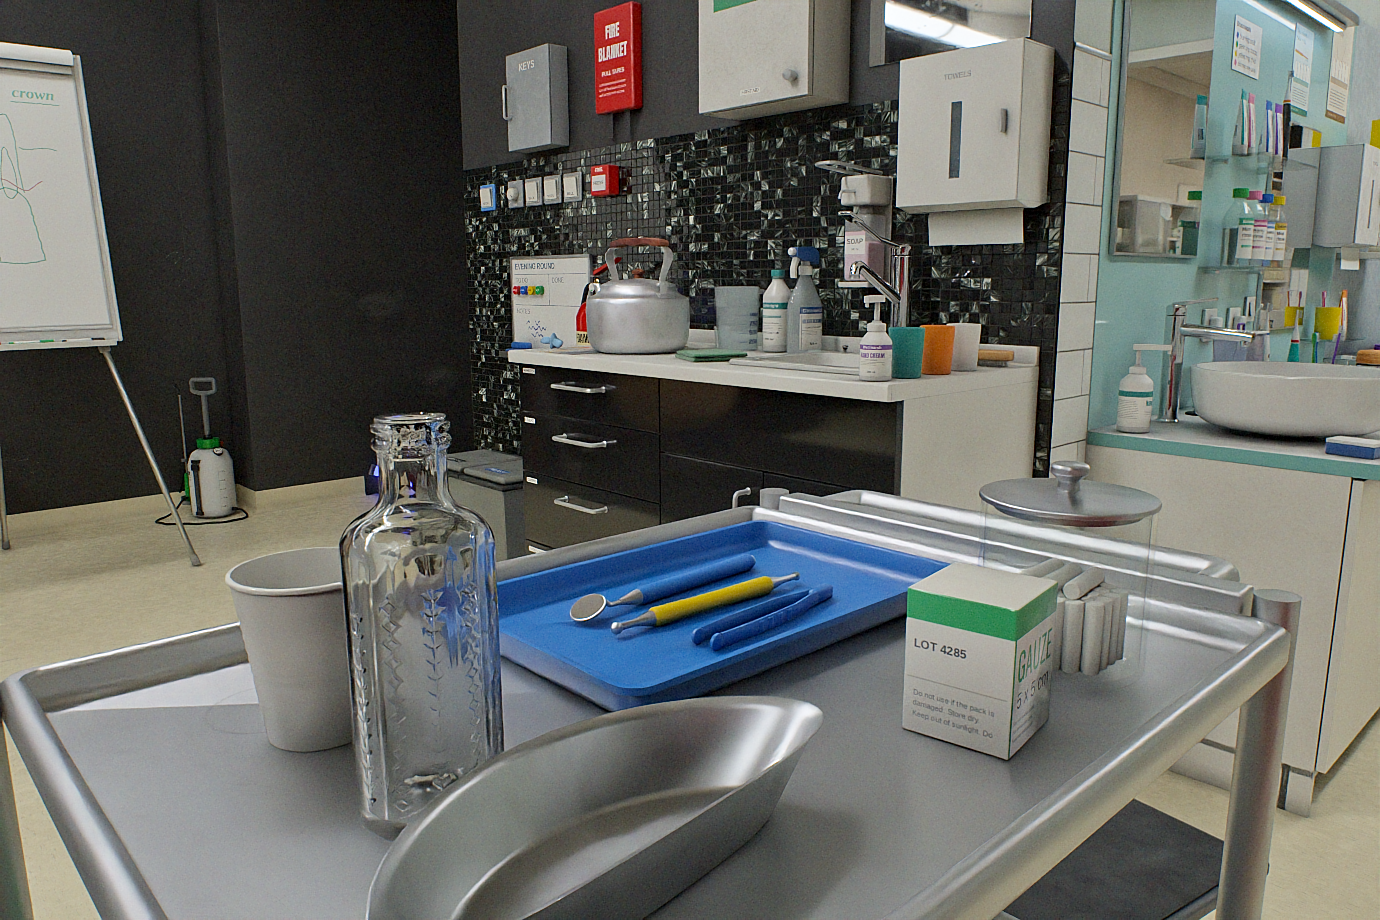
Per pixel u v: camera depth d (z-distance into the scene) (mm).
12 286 3278
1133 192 2100
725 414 2002
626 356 2298
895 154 2206
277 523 4270
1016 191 1873
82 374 4128
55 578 3476
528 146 3120
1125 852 1135
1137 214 2128
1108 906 1037
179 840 365
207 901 329
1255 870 571
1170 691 495
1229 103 2447
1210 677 466
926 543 711
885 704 483
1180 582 581
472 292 3623
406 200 4765
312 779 412
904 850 359
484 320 3586
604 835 367
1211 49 2294
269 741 446
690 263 2744
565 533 2484
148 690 501
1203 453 1953
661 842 310
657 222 2823
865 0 2215
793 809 388
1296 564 1853
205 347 4454
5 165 3291
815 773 416
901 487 1728
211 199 4387
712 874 345
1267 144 2482
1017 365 2027
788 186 2447
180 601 3226
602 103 2884
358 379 4719
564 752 377
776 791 367
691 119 2674
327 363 4604
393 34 4607
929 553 696
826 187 2361
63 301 3377
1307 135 2862
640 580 678
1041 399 2024
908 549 709
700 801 391
